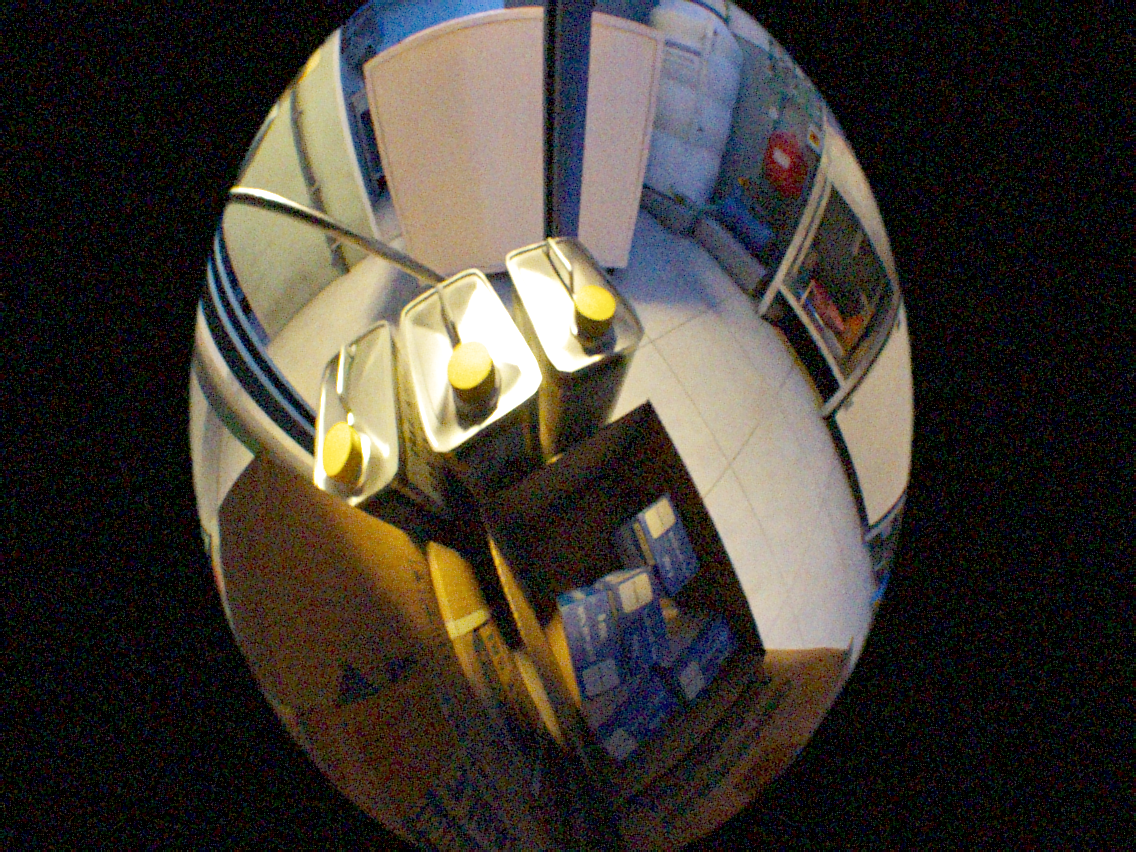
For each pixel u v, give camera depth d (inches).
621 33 10.99
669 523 9.41
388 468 6.50
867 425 14.33
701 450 23.27
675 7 12.53
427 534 10.38
